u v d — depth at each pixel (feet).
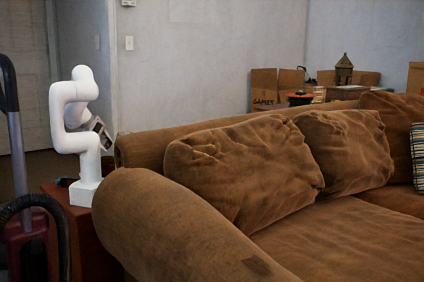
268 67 14.286
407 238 4.872
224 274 3.209
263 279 3.100
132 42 10.817
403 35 12.438
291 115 6.459
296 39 14.903
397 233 5.010
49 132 14.067
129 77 10.993
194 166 4.546
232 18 12.812
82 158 5.207
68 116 5.432
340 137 5.727
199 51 12.274
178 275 3.405
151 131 5.023
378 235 4.974
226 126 5.289
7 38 12.650
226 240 3.485
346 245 4.691
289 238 4.805
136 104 11.298
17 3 12.629
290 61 14.946
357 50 13.687
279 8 14.025
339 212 5.576
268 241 4.717
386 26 12.804
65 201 5.381
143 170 4.640
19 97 13.234
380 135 6.513
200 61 12.375
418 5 11.974
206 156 4.571
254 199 4.665
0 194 10.100
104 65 10.756
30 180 11.115
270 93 12.945
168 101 11.945
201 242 3.461
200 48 12.274
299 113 6.587
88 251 5.177
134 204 4.033
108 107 10.946
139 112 11.410
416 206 6.081
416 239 4.824
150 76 11.393
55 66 13.678
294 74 13.722
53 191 5.721
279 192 4.906
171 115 12.115
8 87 3.236
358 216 5.450
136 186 4.253
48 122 13.975
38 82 13.498
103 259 5.342
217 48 12.683
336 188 5.645
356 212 5.596
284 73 14.048
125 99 11.054
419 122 6.688
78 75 5.040
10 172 11.738
